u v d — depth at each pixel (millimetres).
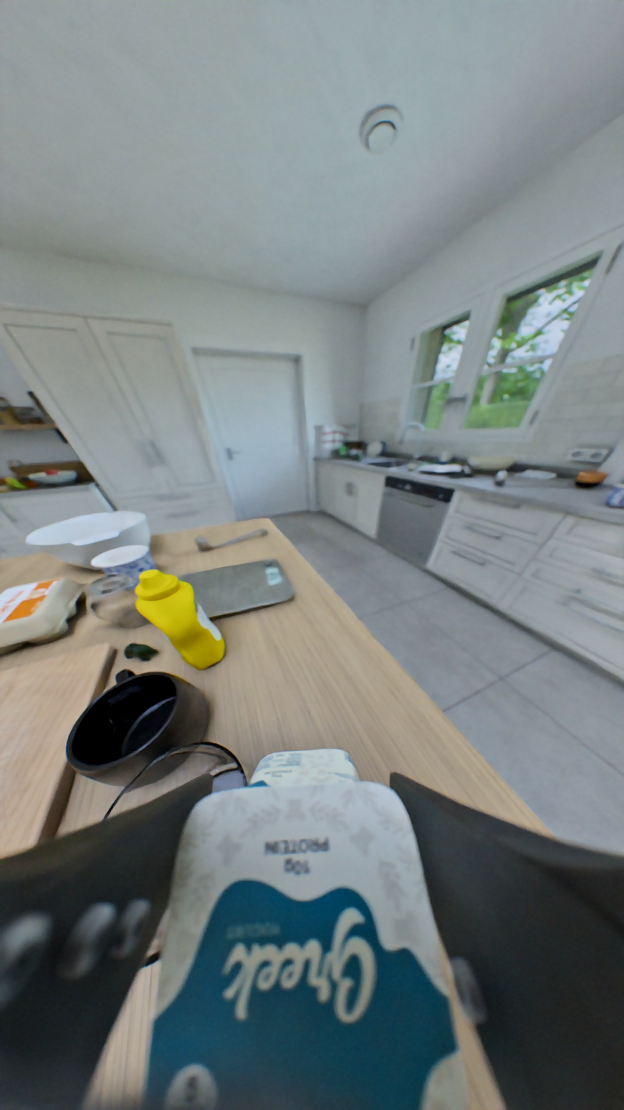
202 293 1692
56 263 1408
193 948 54
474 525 1253
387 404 2253
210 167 964
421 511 1554
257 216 1191
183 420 1734
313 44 668
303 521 2909
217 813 65
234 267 1548
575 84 769
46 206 1096
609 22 651
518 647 1165
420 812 64
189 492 2044
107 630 382
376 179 1037
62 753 219
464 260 1382
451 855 52
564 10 629
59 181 993
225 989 51
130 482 1841
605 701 928
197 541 599
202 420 1771
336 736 238
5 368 1565
